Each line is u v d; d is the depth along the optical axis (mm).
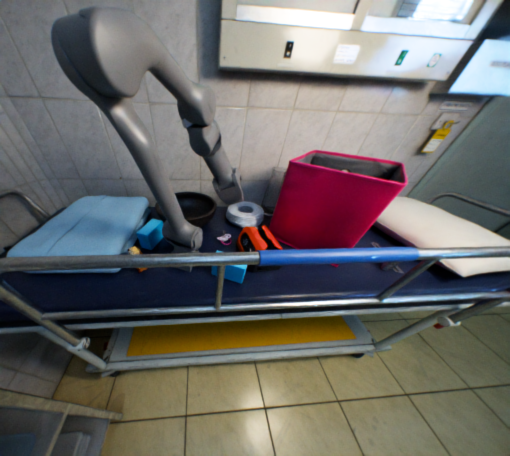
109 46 170
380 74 586
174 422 821
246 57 537
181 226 440
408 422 849
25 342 749
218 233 678
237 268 452
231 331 908
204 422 825
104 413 680
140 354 811
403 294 490
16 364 711
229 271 472
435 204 1274
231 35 505
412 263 579
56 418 478
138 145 259
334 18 497
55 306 418
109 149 751
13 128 671
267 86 647
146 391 906
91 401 868
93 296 441
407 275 337
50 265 237
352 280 511
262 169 857
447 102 718
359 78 637
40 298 431
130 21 182
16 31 522
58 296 437
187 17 527
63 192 864
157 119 692
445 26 523
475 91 644
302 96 675
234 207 740
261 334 901
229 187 545
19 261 235
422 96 701
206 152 434
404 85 674
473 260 494
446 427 840
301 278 513
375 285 501
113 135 718
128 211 621
